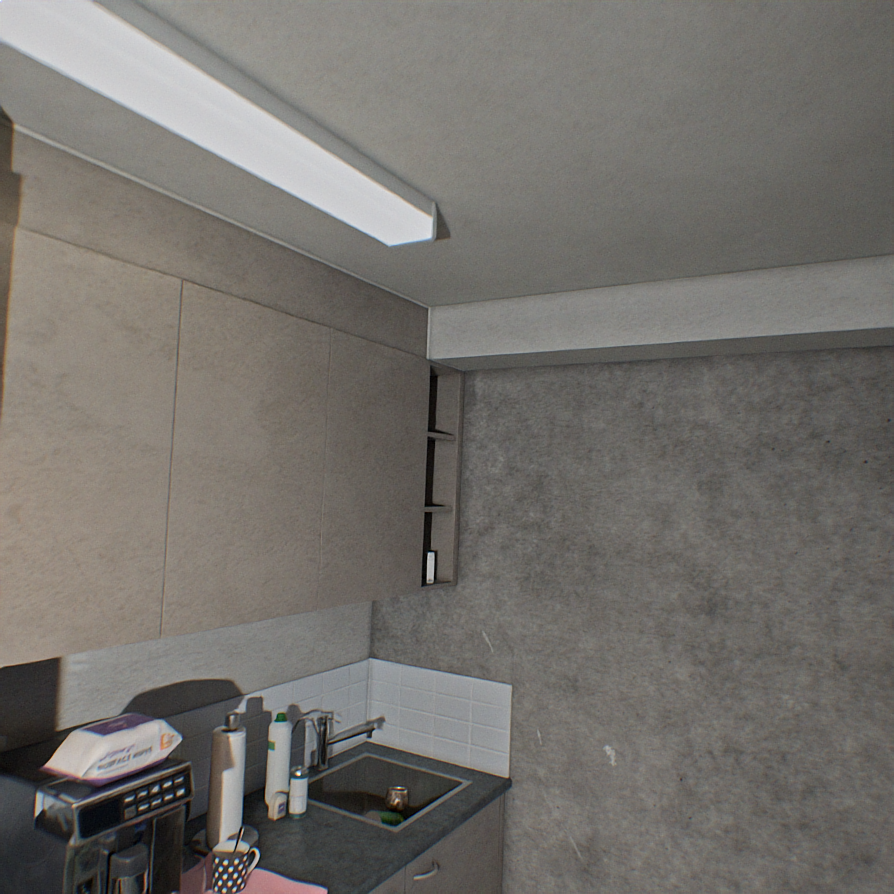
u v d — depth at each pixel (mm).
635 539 2295
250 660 2266
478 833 2299
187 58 1014
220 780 1869
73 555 1375
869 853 1919
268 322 1806
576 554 2391
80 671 1789
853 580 1981
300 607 1908
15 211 1296
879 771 1920
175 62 996
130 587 1479
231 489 1706
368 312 2176
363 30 986
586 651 2351
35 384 1313
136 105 1051
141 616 1501
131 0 938
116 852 1375
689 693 2179
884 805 1909
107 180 1448
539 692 2424
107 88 1009
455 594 2615
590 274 2028
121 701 1885
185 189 1548
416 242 1579
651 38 978
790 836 2016
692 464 2221
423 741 2633
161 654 1988
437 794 2449
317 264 1981
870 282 1794
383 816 2331
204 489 1639
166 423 1552
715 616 2156
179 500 1581
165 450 1550
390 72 1083
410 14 949
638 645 2267
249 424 1753
